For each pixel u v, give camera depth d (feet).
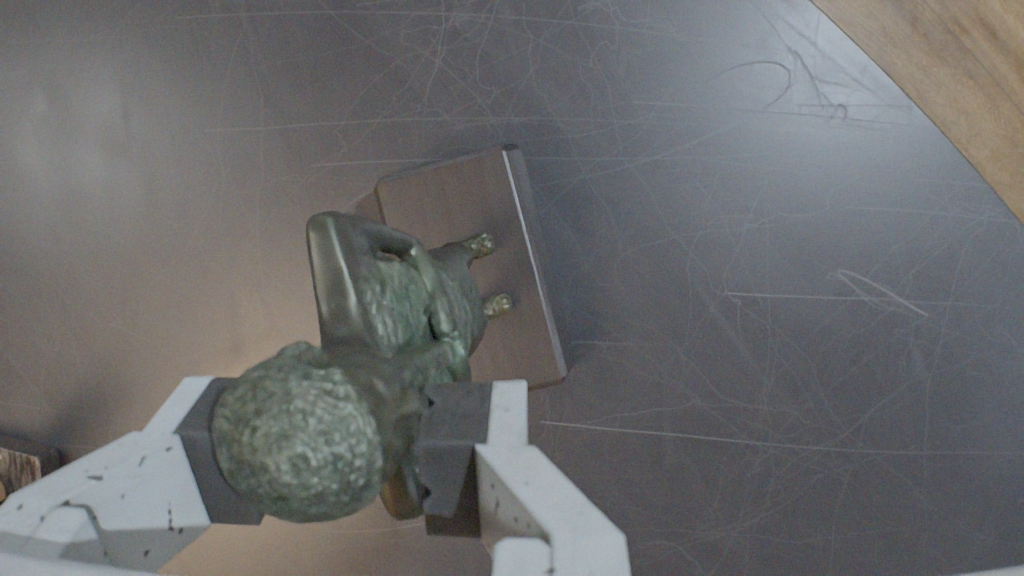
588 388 0.941
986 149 3.270
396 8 0.900
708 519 0.950
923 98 3.274
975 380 0.892
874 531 0.932
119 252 0.977
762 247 0.898
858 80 0.859
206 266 0.967
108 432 1.016
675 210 0.902
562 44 0.888
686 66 0.878
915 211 0.873
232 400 0.248
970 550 0.922
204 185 0.953
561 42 0.888
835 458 0.924
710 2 0.864
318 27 0.912
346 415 0.234
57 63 0.950
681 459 0.942
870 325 0.897
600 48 0.885
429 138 0.918
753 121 0.879
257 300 0.966
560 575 0.204
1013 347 0.881
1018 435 0.895
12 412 1.032
